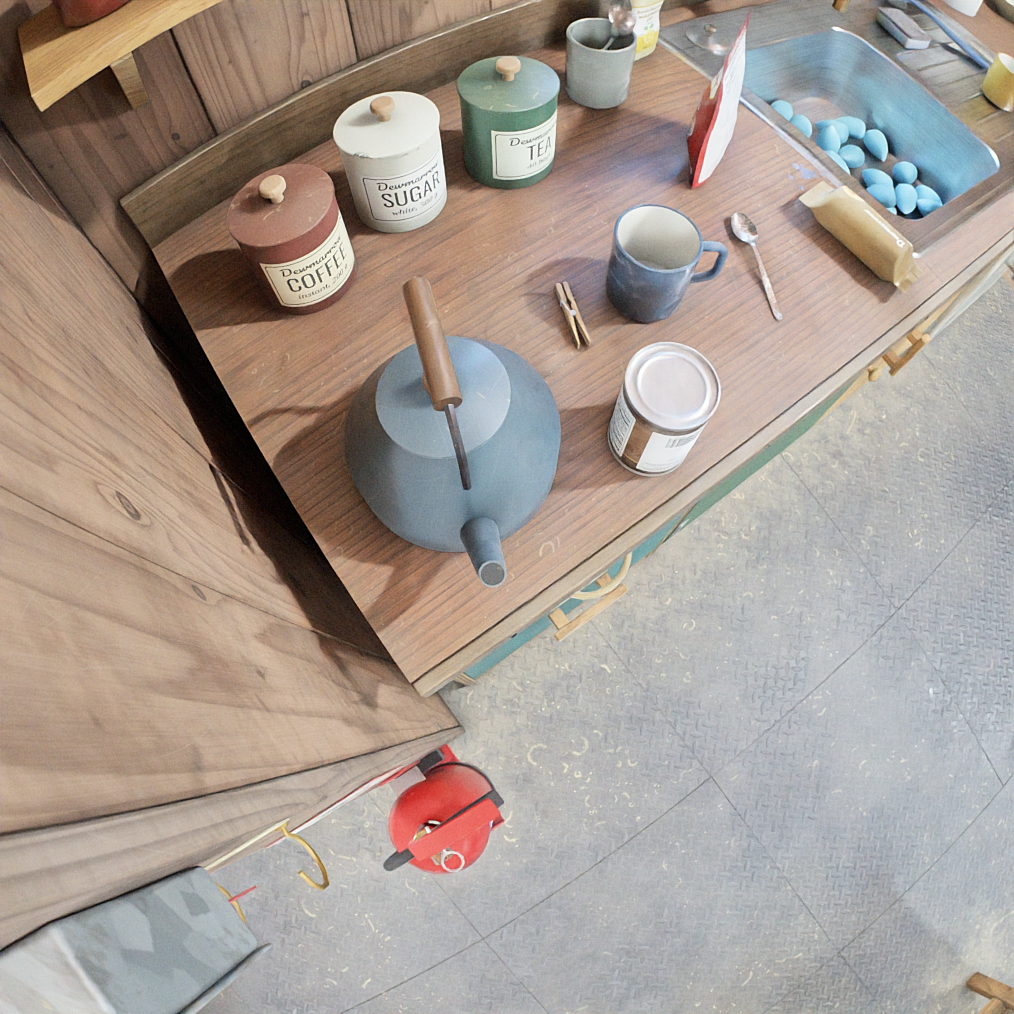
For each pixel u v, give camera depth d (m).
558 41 0.777
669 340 0.650
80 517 0.265
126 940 0.151
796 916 1.298
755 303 0.663
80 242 0.569
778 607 1.485
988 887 1.283
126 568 0.288
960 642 1.457
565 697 1.438
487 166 0.666
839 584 1.498
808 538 1.526
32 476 0.234
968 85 0.815
